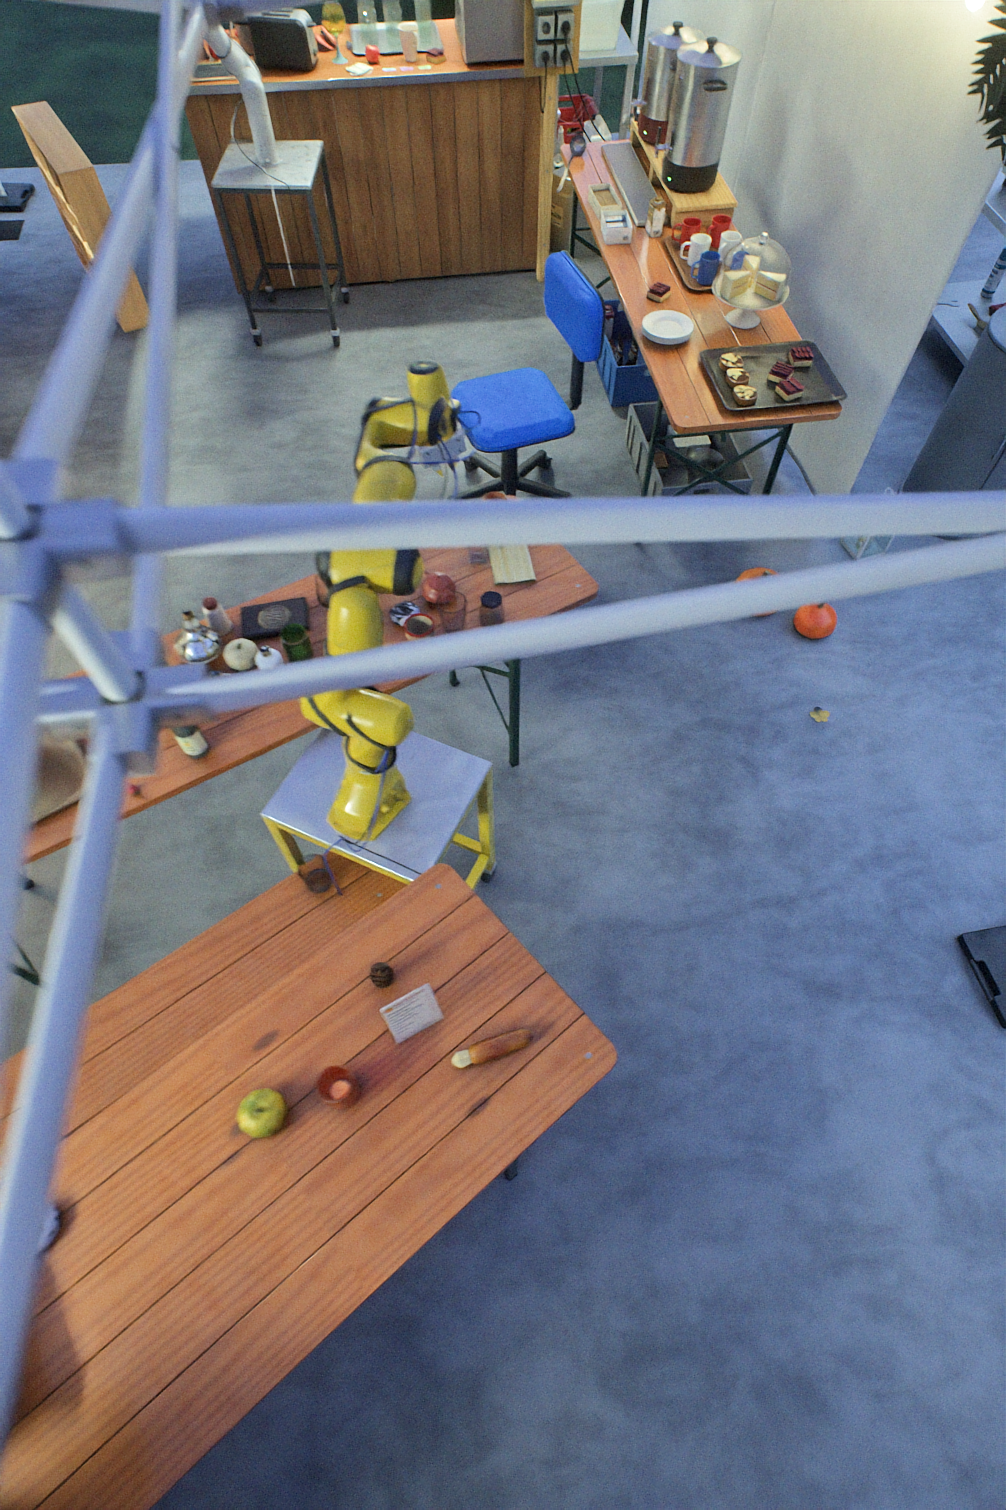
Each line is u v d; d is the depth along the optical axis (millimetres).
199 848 2745
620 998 2475
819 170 3169
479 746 2964
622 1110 2305
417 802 2022
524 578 2338
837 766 2916
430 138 4090
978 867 2705
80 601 658
